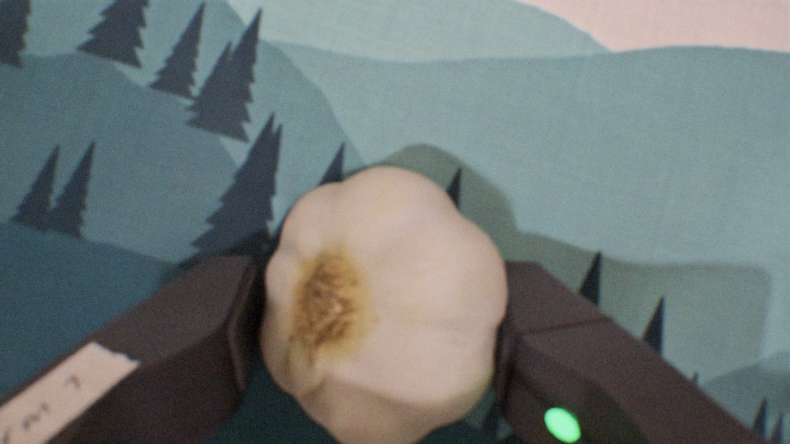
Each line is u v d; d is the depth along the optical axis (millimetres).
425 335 82
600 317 91
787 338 124
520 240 124
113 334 86
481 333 85
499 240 124
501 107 128
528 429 93
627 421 73
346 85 127
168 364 82
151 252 121
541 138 127
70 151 123
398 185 92
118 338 85
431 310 81
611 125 128
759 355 123
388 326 84
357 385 85
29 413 71
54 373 78
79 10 127
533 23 130
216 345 89
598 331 88
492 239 124
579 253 124
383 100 127
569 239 125
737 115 129
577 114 128
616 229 125
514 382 92
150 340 85
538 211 125
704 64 130
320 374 90
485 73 128
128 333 86
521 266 104
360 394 85
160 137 124
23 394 74
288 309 97
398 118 127
